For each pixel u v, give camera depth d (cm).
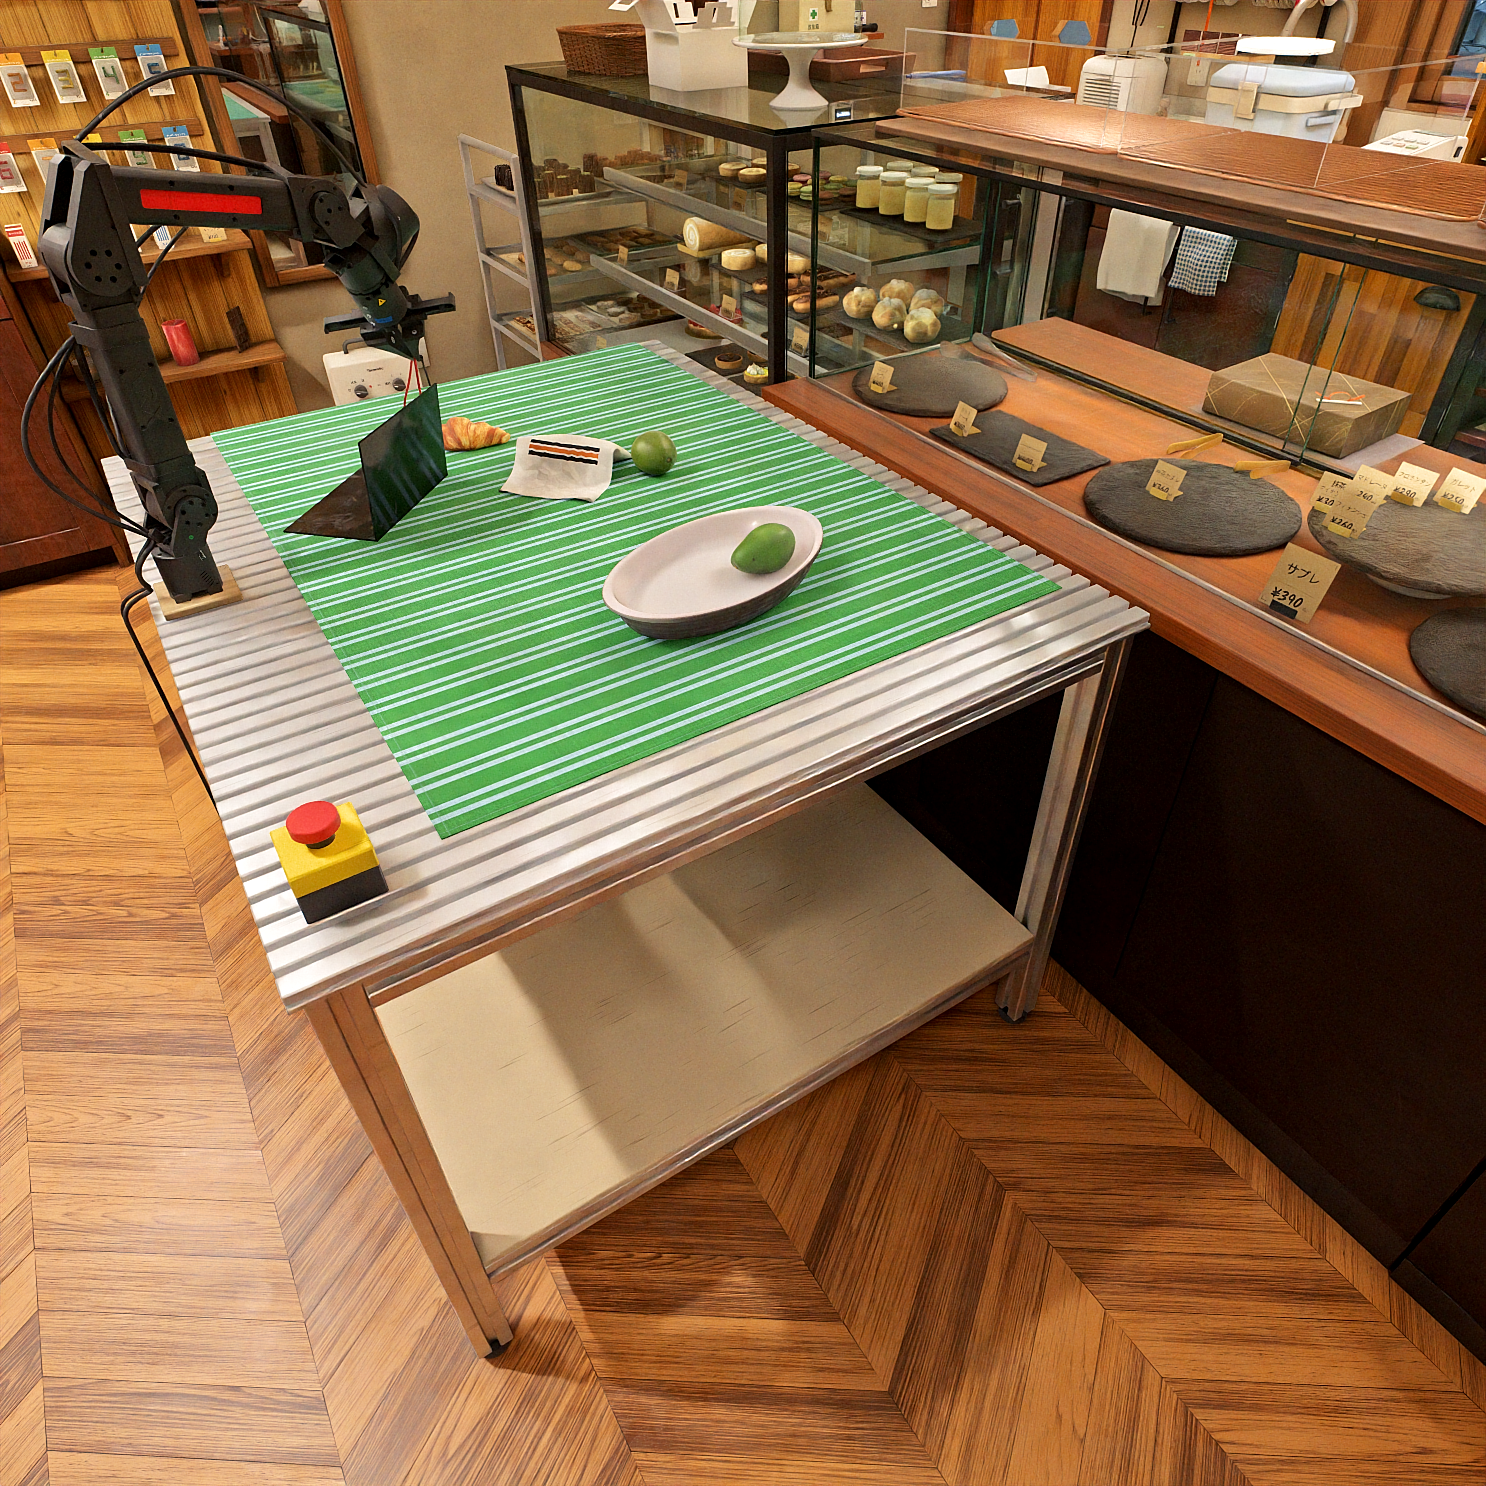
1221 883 134.7
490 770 96.9
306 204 111.5
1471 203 102.4
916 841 165.4
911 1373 126.2
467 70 310.3
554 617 118.0
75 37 259.3
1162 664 130.2
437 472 145.4
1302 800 119.2
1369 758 109.9
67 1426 123.2
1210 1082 151.8
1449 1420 121.3
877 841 165.5
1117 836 149.1
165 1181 147.1
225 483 148.5
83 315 102.0
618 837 89.8
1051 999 169.1
